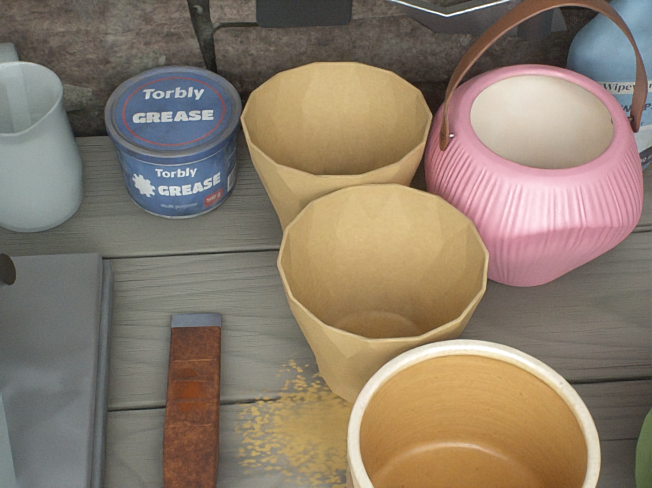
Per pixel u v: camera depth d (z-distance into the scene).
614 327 0.995
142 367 0.963
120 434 0.922
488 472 0.881
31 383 0.897
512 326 0.995
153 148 1.009
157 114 1.037
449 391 0.853
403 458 0.887
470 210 0.924
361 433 0.795
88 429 0.871
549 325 0.996
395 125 1.030
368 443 0.830
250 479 0.897
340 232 0.942
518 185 0.903
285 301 1.010
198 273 1.029
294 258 0.908
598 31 1.002
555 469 0.841
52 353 0.915
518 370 0.821
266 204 1.085
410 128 1.011
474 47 0.884
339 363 0.878
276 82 1.014
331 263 0.950
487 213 0.915
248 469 0.903
